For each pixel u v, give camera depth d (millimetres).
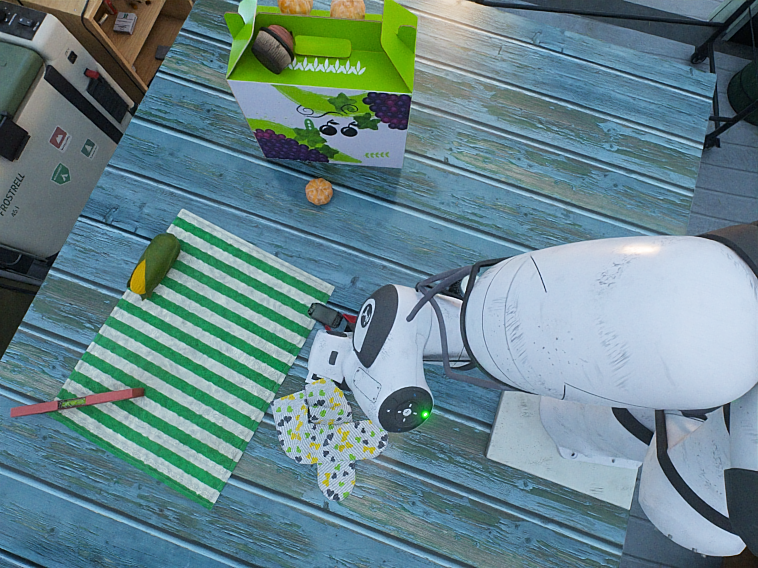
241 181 903
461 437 794
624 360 199
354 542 753
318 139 824
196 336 826
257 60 680
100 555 744
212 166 910
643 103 956
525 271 263
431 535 757
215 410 796
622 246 219
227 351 820
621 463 762
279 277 854
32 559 742
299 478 775
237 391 804
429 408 473
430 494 772
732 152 1859
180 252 863
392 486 774
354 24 634
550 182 911
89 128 1340
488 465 784
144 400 798
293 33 661
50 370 813
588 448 687
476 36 991
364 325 500
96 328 831
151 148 918
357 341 510
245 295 845
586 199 903
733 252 197
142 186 898
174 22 1825
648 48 1973
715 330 178
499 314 269
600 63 978
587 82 966
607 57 982
